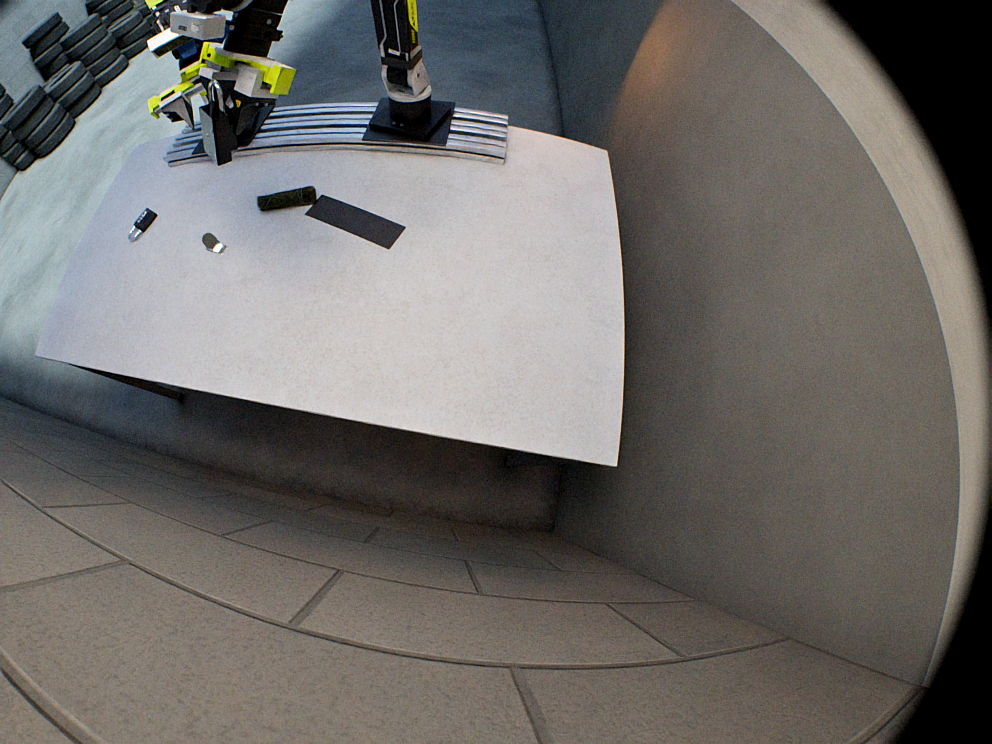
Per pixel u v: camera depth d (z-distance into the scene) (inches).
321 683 7.66
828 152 7.05
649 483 26.67
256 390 23.13
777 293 13.47
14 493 11.43
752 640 9.75
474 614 14.66
